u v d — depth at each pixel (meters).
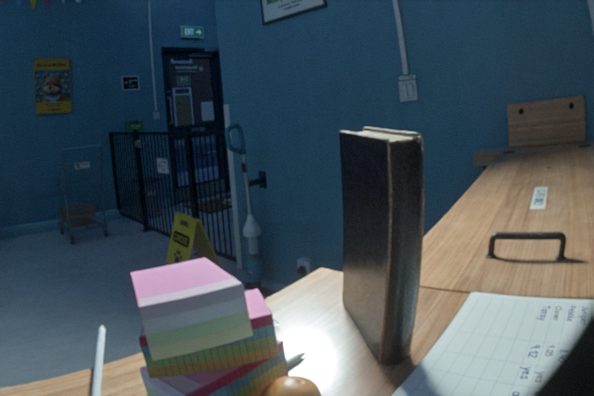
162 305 0.210
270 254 2.134
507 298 0.267
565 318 0.182
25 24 3.921
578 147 0.765
